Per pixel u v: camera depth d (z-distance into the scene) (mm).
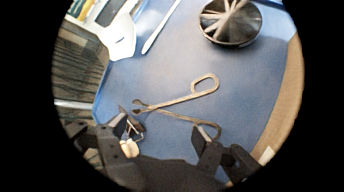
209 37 177
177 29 242
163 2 297
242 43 150
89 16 1179
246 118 141
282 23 138
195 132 114
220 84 173
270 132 98
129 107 252
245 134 135
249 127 135
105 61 1680
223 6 178
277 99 121
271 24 149
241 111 148
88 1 1052
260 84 143
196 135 109
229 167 69
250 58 159
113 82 308
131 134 221
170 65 226
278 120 93
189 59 210
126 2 1507
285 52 130
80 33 1718
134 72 271
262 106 134
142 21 316
